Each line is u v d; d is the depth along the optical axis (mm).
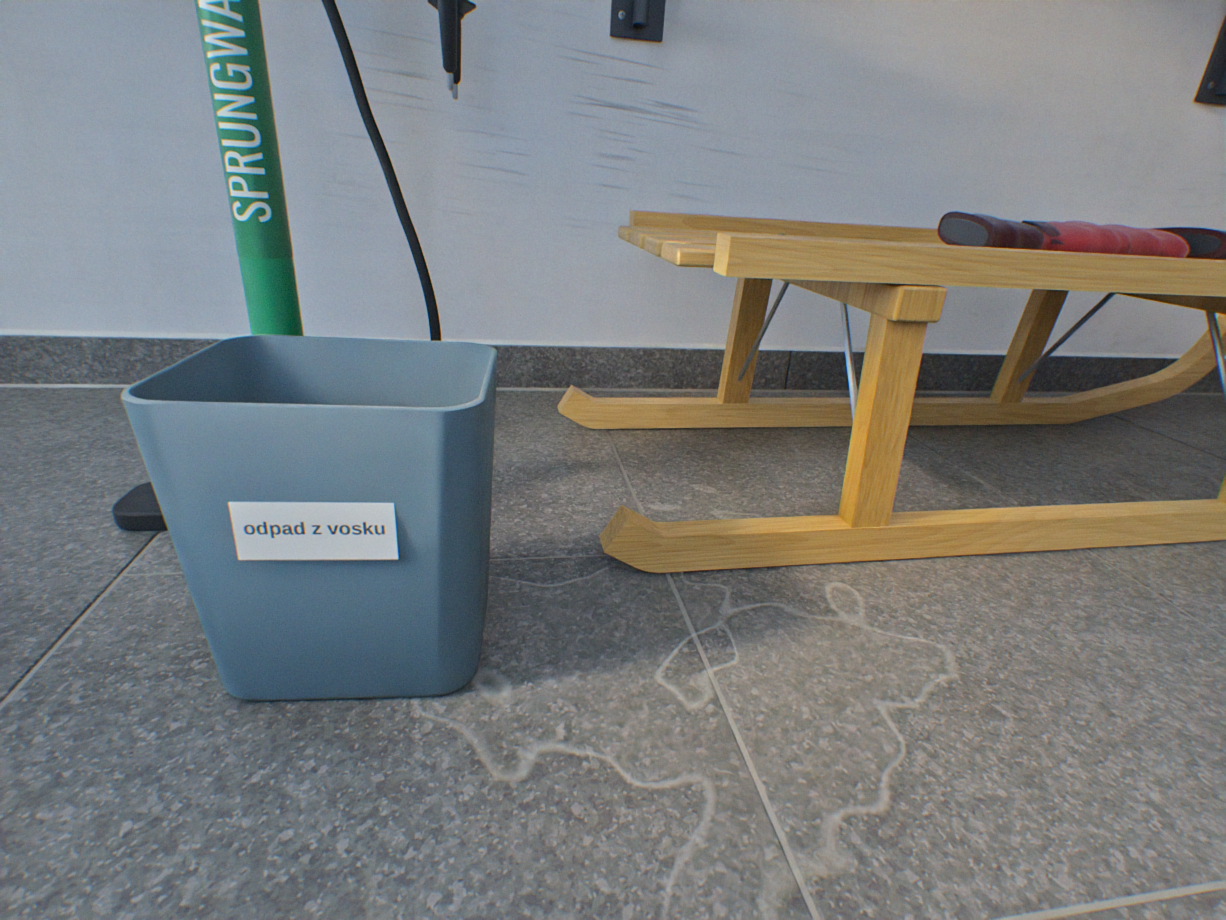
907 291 417
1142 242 546
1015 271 430
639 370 862
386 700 340
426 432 272
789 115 772
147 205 694
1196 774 329
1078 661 406
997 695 373
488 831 276
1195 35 819
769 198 808
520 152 737
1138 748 342
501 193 751
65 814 271
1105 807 307
